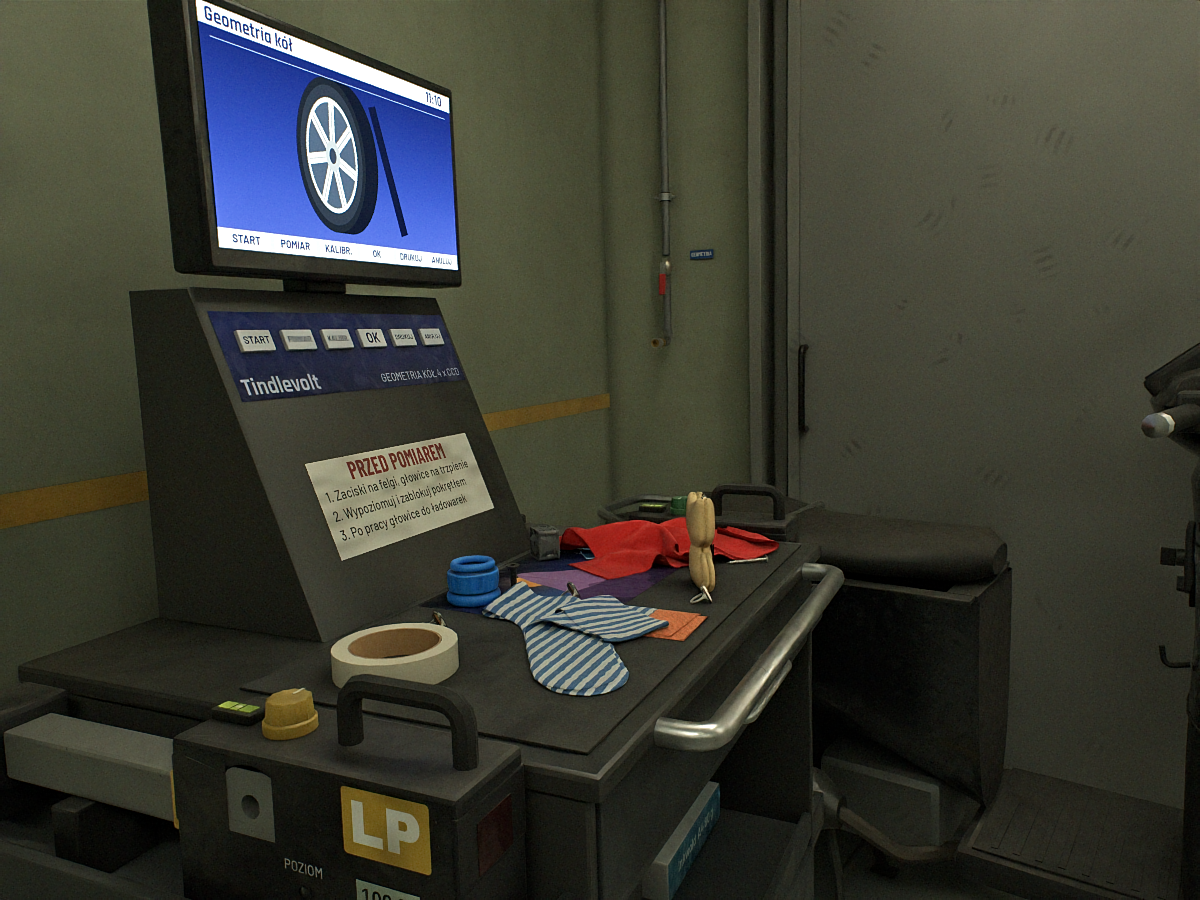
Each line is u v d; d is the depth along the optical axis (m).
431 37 1.769
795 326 2.193
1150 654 1.961
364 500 1.009
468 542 1.143
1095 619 1.997
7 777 0.771
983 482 2.059
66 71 1.115
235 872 0.632
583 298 2.393
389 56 1.656
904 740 1.704
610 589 1.033
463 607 0.981
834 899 1.953
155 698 0.785
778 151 2.217
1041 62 1.911
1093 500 1.969
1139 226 1.872
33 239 1.082
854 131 2.084
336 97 1.035
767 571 1.091
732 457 2.422
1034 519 2.023
